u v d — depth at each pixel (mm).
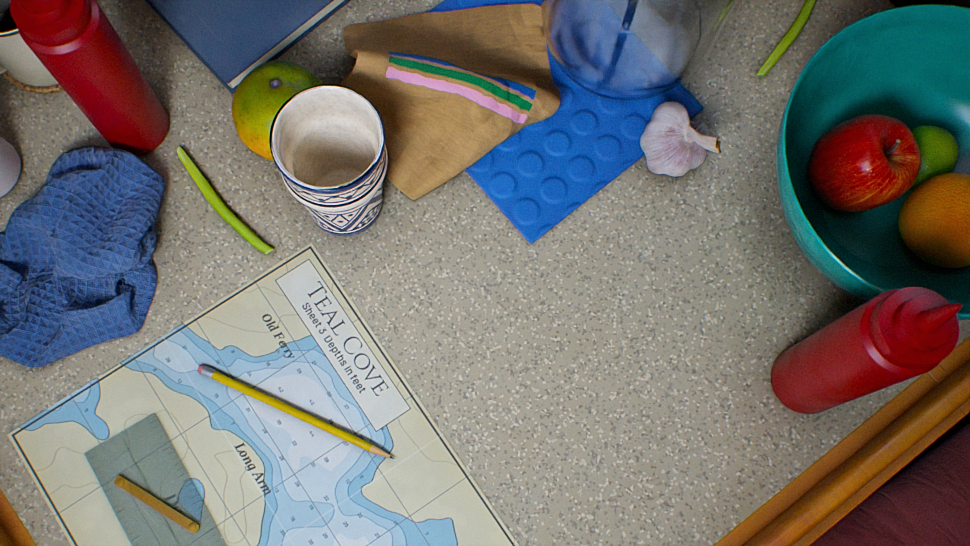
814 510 627
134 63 645
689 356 684
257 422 672
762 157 720
